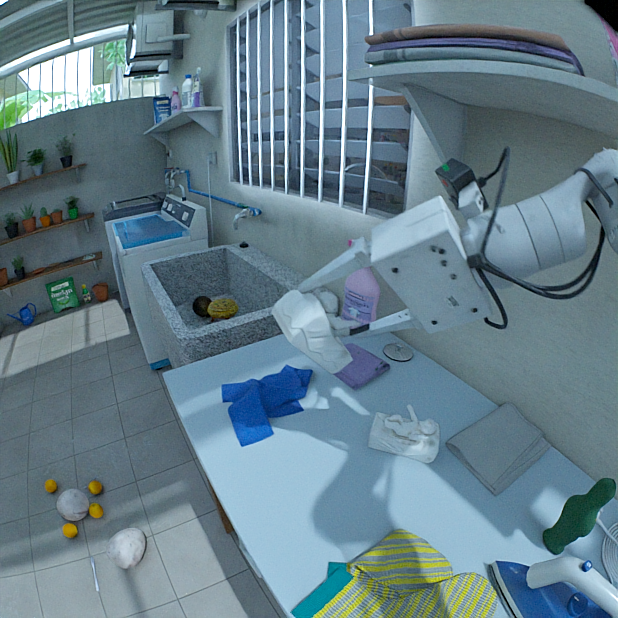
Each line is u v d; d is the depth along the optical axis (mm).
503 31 229
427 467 539
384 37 391
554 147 394
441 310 334
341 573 381
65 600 824
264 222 1447
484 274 265
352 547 424
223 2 1079
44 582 860
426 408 665
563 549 340
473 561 380
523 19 276
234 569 1049
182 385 731
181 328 943
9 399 1743
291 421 643
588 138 323
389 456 565
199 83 1439
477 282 284
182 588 967
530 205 228
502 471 501
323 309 386
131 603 884
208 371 775
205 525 1201
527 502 448
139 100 2317
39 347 2273
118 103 2232
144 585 956
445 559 387
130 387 1907
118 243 1683
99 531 1120
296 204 1184
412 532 437
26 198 2202
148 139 2568
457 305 321
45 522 1099
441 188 656
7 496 1158
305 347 401
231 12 1064
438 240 260
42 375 1975
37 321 2647
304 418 650
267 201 1365
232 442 597
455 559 389
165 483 1361
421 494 493
